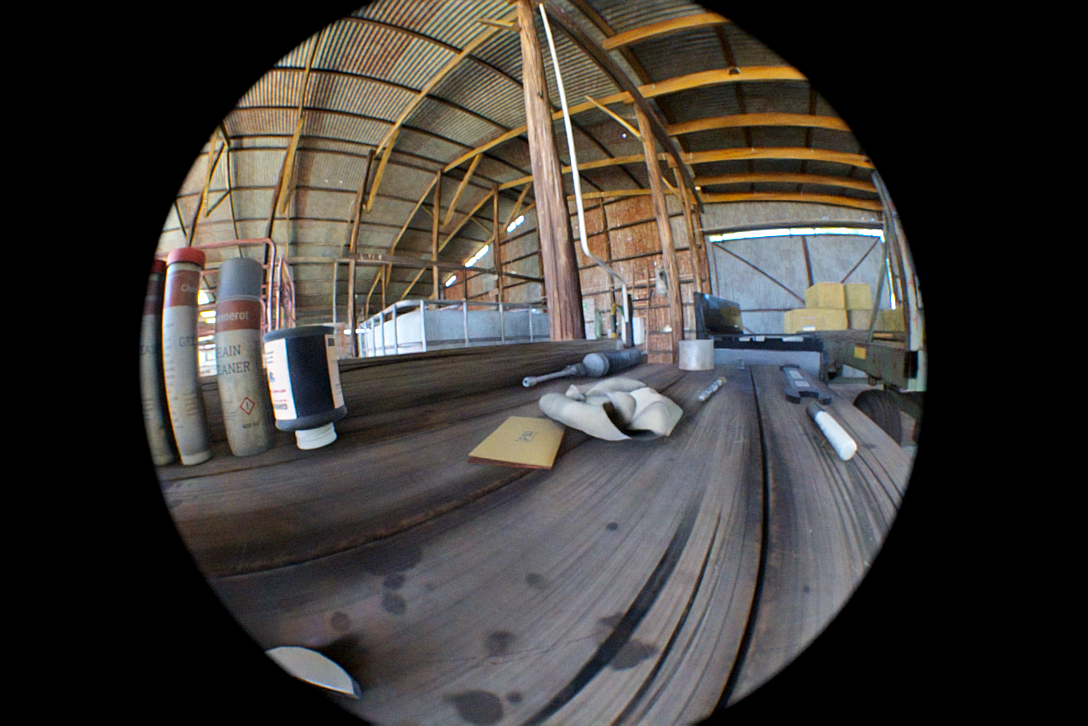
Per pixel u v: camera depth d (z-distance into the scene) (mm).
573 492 158
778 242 3648
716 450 183
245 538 69
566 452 229
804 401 244
